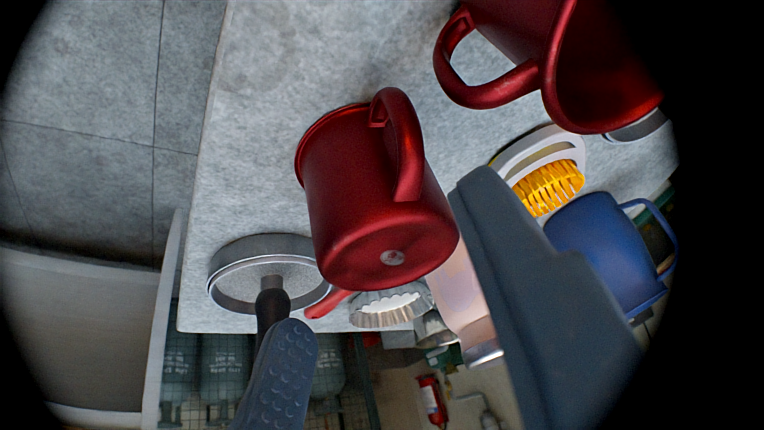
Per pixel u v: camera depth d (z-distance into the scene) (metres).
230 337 1.993
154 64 0.870
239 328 0.416
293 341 0.097
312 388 2.098
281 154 0.196
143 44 0.819
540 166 0.226
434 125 0.198
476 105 0.113
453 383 2.346
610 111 0.111
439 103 0.186
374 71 0.163
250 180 0.209
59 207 1.219
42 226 1.284
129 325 1.211
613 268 0.257
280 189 0.220
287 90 0.163
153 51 0.841
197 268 0.282
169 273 1.143
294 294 0.326
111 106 0.939
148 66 0.871
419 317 0.449
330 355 2.202
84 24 0.736
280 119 0.176
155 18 0.775
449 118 0.196
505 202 0.052
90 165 1.094
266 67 0.152
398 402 2.616
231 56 0.144
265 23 0.136
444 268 0.273
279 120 0.177
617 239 0.262
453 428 2.248
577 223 0.292
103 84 0.879
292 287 0.312
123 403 1.027
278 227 0.255
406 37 0.151
